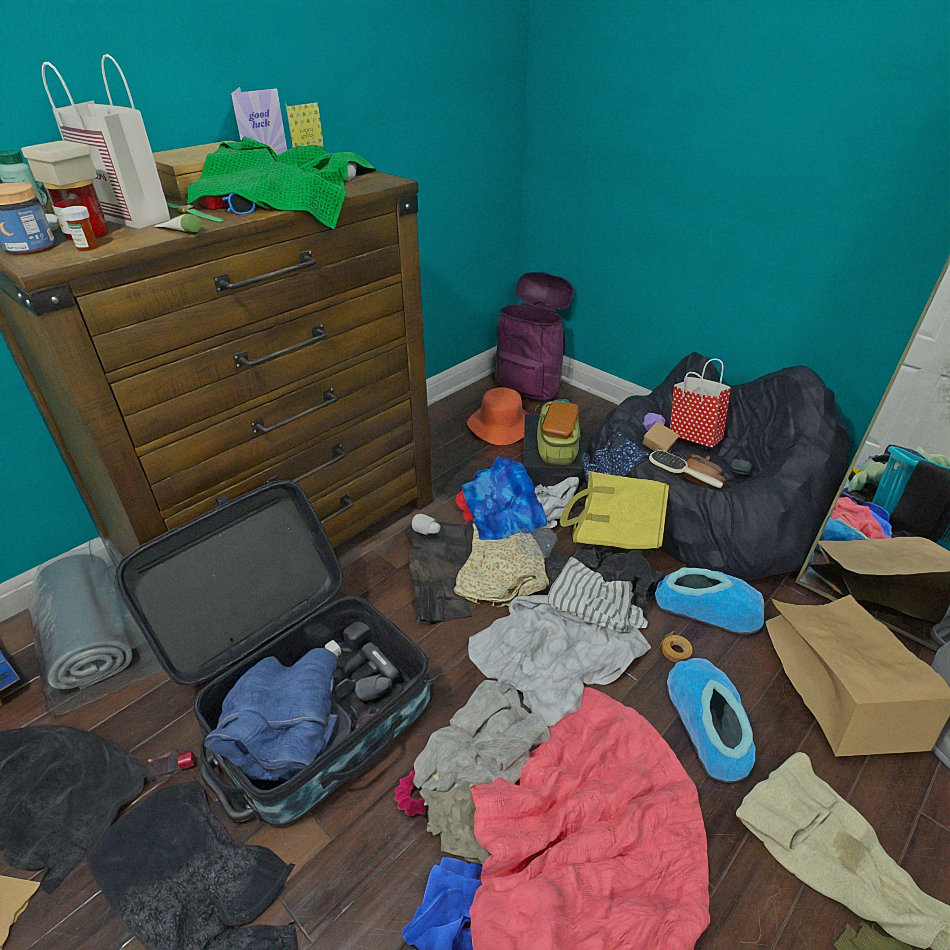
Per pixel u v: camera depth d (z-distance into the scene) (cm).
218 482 157.5
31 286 111.5
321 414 172.1
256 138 166.9
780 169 196.2
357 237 156.5
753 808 138.7
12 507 174.1
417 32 201.4
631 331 259.7
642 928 120.8
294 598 168.0
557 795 142.2
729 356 235.0
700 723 149.5
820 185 190.7
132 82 153.1
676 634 180.7
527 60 238.5
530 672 169.0
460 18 210.5
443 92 217.9
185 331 135.4
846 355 206.8
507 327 267.9
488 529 209.0
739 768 144.5
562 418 216.8
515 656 172.1
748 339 227.1
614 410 230.4
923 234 178.6
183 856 132.9
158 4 150.3
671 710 161.9
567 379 292.7
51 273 112.8
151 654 174.9
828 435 189.7
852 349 204.7
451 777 141.4
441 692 165.8
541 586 187.6
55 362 122.6
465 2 209.3
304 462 174.9
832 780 147.8
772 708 162.4
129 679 168.7
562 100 235.9
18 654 174.9
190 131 166.6
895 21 163.1
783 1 177.2
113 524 170.4
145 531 148.5
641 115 218.3
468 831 134.1
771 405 206.5
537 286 278.2
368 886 130.4
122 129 122.9
